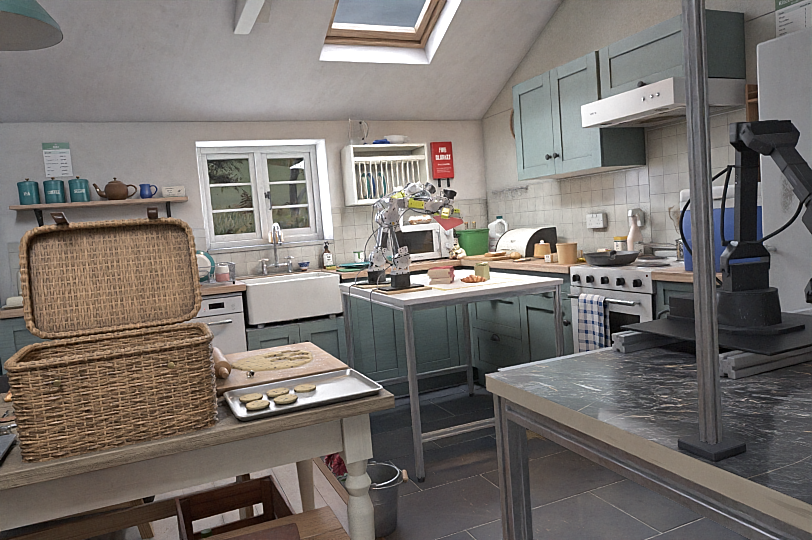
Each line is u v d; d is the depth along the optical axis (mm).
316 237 4651
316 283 3767
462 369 3963
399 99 4369
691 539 2115
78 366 1304
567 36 3834
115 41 3247
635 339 1364
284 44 3581
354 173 4215
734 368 1103
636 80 2934
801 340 1160
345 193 4405
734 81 2717
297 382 1759
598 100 3194
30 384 1272
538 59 4130
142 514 2152
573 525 2271
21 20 1725
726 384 1073
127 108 3744
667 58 2761
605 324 2837
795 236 1962
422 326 4098
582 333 2920
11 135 3602
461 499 2551
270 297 3655
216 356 1891
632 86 2961
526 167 3860
